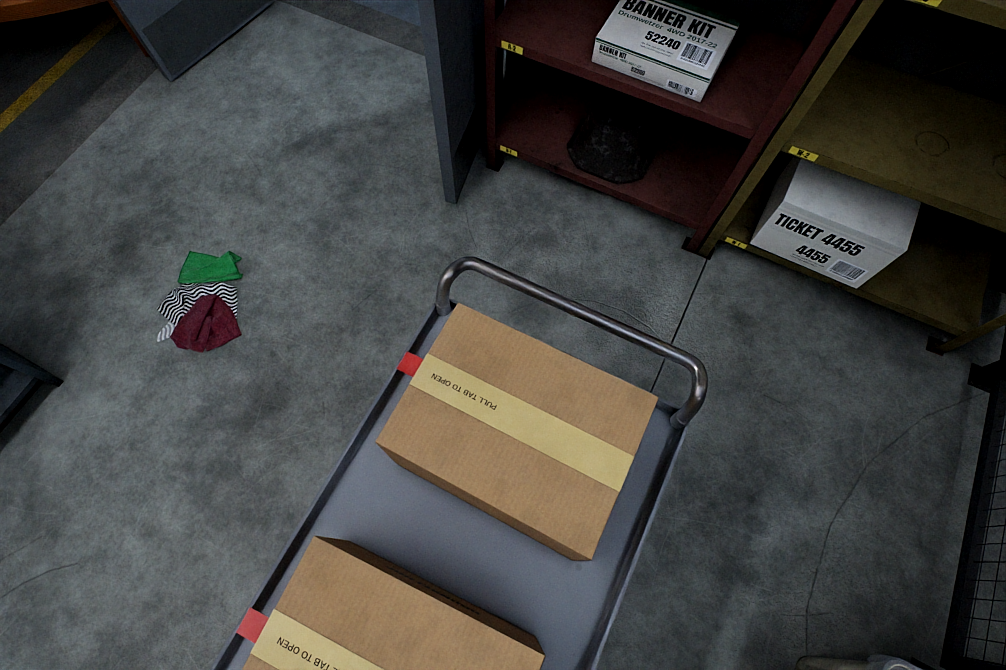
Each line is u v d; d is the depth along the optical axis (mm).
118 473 1632
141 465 1640
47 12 2018
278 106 2166
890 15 1364
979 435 1635
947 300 1649
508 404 665
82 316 1831
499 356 689
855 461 1612
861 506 1565
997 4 954
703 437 1646
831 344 1752
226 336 1786
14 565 1540
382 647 570
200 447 1658
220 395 1719
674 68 1373
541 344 695
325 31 2319
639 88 1440
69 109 2177
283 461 1638
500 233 1928
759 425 1657
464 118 1763
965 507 1559
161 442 1666
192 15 2125
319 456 1642
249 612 583
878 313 1790
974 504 1458
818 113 1399
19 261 1915
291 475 1622
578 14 1547
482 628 575
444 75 1464
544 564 746
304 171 2043
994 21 971
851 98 1416
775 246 1688
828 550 1522
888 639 1438
